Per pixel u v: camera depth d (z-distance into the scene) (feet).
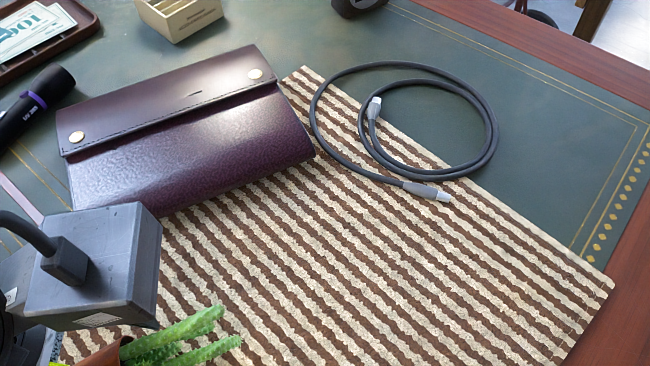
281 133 1.484
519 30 1.922
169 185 1.392
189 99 1.558
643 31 5.823
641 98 1.692
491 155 1.533
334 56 1.852
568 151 1.560
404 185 1.447
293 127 1.496
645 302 1.256
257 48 1.713
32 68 1.850
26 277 0.585
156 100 1.564
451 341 1.202
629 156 1.543
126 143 1.493
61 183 1.533
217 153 1.448
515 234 1.372
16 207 1.484
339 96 1.706
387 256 1.343
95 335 1.230
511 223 1.394
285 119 1.516
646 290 1.276
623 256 1.337
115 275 0.551
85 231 0.588
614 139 1.586
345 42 1.899
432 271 1.314
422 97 1.715
